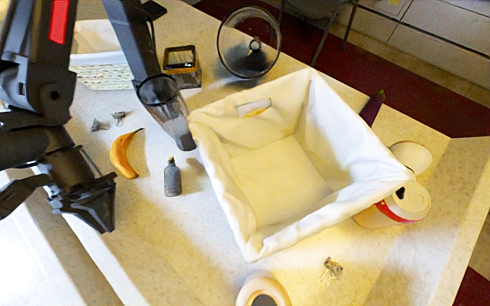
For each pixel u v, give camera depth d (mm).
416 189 338
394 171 293
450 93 1634
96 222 356
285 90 391
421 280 349
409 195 333
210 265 429
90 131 600
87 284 376
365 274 409
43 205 462
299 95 400
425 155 430
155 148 563
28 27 251
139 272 376
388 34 1859
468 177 424
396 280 377
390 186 275
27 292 423
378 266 414
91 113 630
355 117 331
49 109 278
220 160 382
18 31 255
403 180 279
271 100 392
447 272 338
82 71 589
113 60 551
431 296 325
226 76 673
